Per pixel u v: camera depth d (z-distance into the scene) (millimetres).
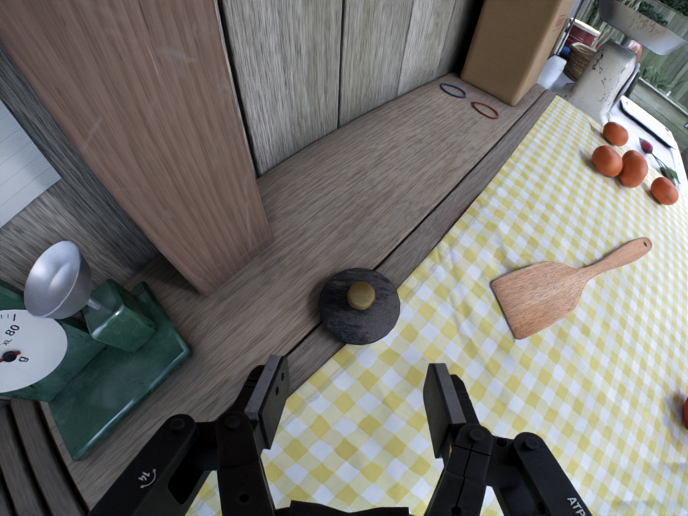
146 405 164
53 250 110
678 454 142
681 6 1816
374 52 268
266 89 209
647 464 143
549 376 188
